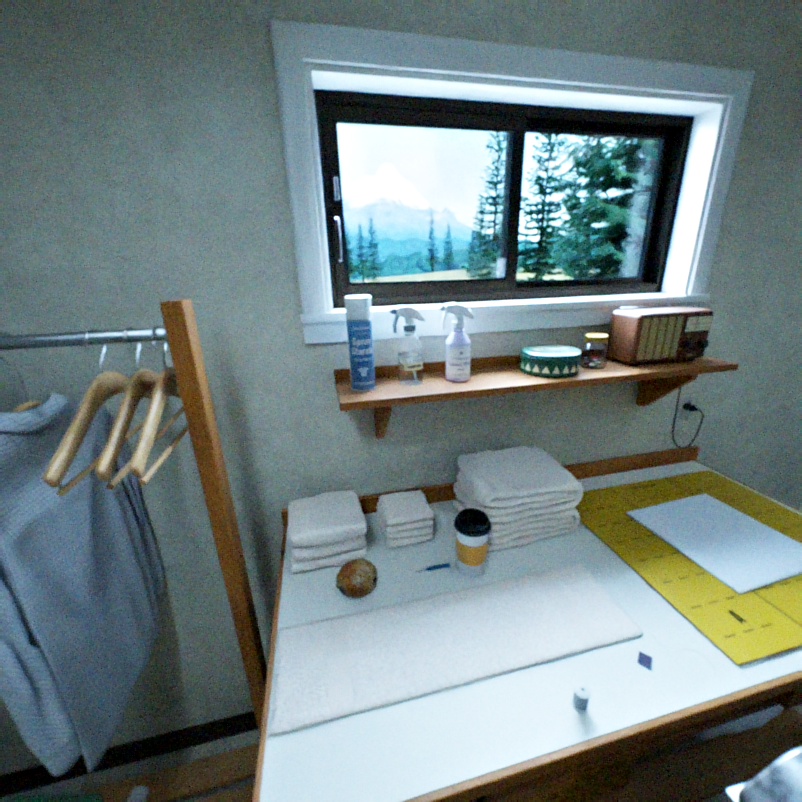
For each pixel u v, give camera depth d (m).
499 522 1.034
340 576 0.924
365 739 0.637
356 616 0.853
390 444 1.196
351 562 0.944
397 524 1.059
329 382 1.088
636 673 0.728
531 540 1.067
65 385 0.937
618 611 0.846
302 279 0.971
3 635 0.614
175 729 1.356
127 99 0.798
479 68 0.918
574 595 0.891
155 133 0.825
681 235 1.259
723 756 1.109
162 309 0.690
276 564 1.238
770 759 1.099
